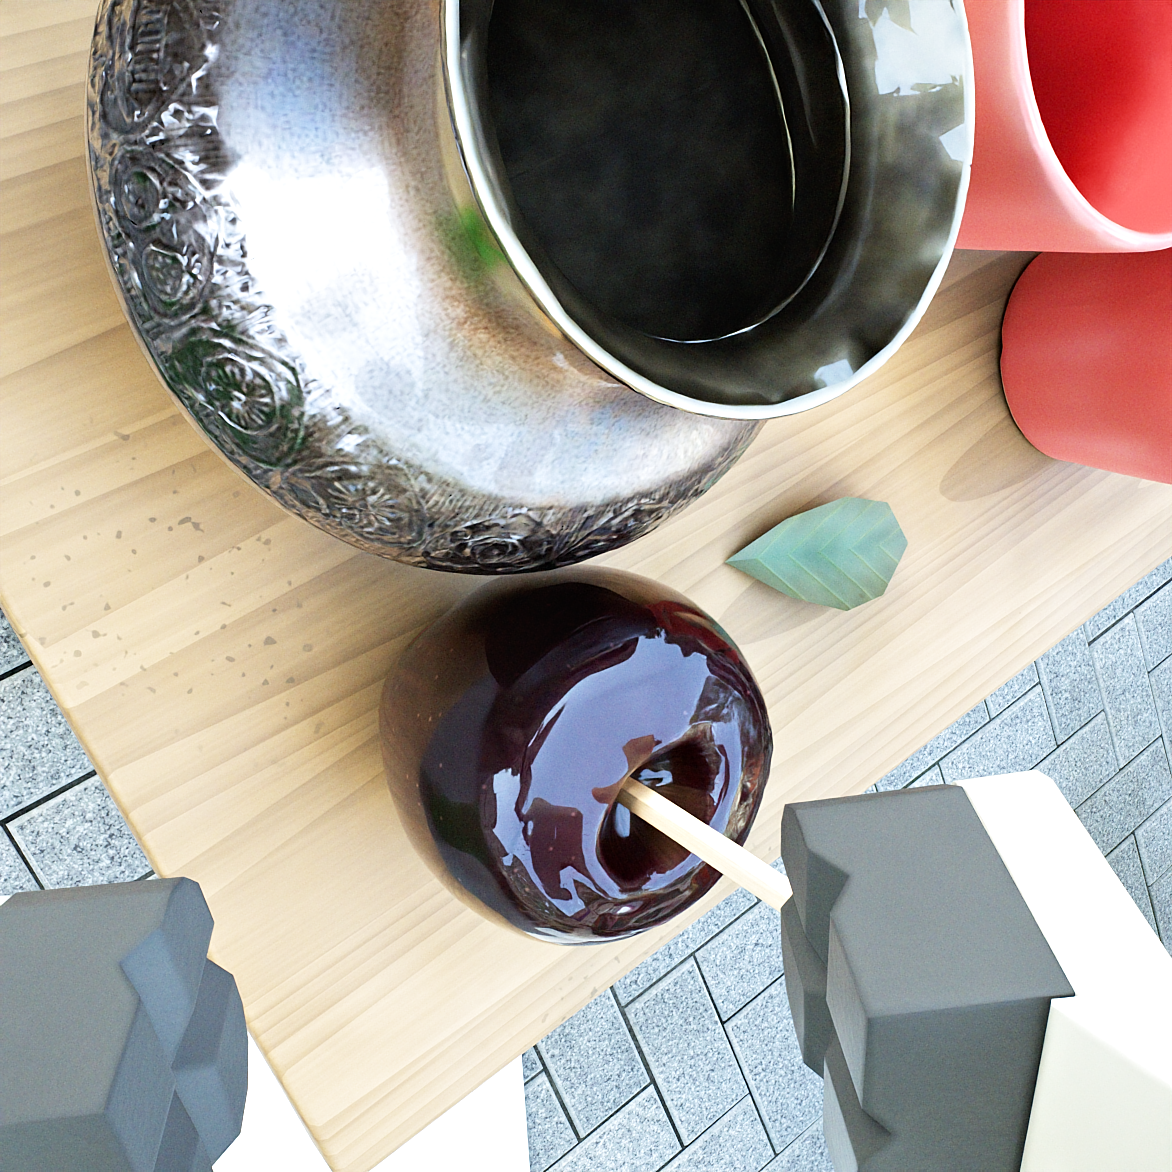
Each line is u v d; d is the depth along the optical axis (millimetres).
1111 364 363
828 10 185
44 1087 53
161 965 62
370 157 172
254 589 287
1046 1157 57
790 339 180
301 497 203
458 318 180
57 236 257
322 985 307
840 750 392
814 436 372
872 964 55
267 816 295
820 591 367
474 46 145
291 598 292
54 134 254
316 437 191
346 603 299
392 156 171
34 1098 53
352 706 303
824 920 64
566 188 292
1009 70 267
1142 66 340
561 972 345
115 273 191
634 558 342
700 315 279
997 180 290
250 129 173
